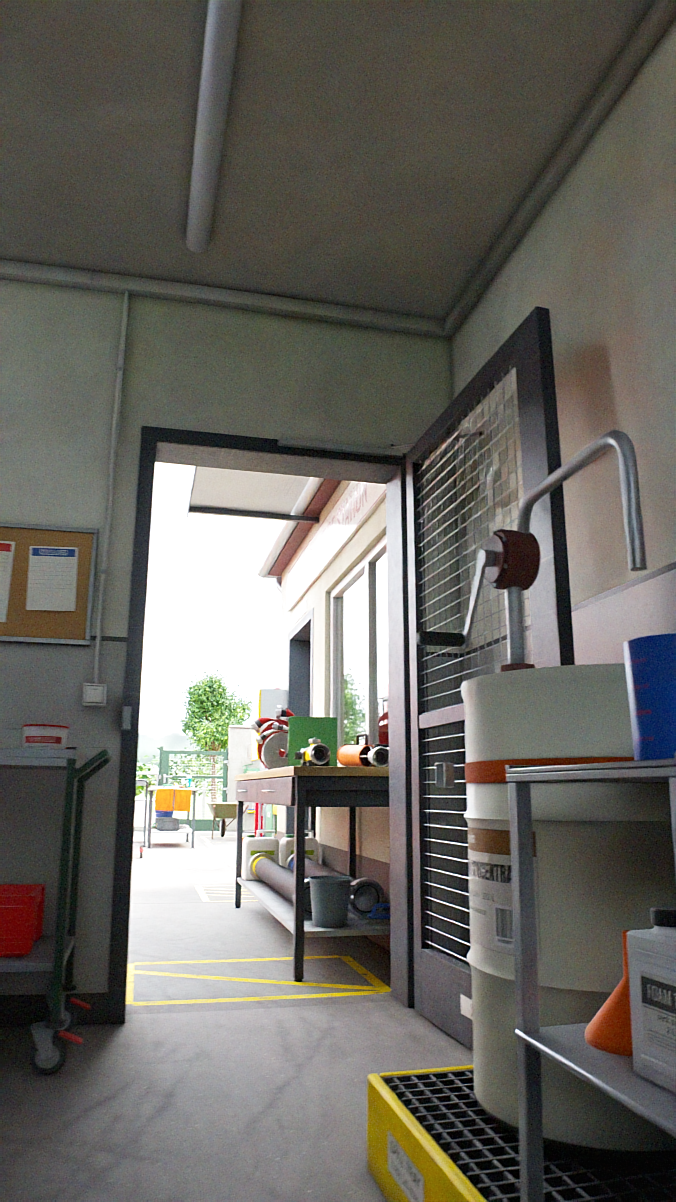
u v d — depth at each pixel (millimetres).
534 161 2527
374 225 2840
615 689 1338
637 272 2087
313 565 6025
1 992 2500
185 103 2313
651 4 1975
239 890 5204
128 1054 2253
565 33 2069
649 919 1251
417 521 3065
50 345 3029
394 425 3301
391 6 2004
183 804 10530
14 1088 1961
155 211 2768
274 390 3208
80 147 2475
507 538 1558
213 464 3250
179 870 7594
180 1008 2756
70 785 2220
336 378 3287
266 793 4028
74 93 2270
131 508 2961
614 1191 1126
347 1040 2414
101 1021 2549
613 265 2205
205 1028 2524
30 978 2530
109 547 2909
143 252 2987
